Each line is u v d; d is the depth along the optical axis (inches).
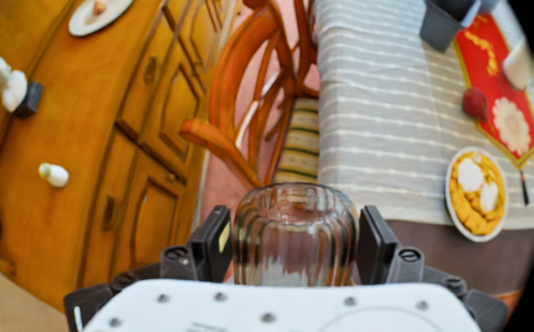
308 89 35.45
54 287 19.54
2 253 21.72
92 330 2.03
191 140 19.68
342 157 19.59
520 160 15.96
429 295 2.11
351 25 23.47
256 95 27.75
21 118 27.08
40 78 29.36
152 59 30.59
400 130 19.56
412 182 18.06
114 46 27.88
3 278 27.05
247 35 23.28
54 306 18.92
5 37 24.42
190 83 43.42
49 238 21.24
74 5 34.55
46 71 29.54
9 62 26.26
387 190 18.27
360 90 21.17
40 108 27.21
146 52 29.18
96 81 26.43
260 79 27.54
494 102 18.37
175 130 39.57
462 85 19.69
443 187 17.35
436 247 16.08
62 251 20.59
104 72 26.65
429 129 19.09
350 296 2.31
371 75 21.61
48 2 29.95
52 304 19.01
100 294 3.38
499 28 20.96
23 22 26.66
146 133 31.67
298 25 33.28
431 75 20.62
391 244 3.55
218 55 54.72
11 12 24.01
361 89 21.21
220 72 21.23
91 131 24.19
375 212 4.58
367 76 21.61
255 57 61.64
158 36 31.12
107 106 24.83
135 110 28.77
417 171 18.24
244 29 22.62
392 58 21.87
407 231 17.03
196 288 2.80
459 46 21.08
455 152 17.98
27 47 28.73
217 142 18.99
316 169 31.70
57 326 36.61
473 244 15.27
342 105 20.94
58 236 21.14
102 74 26.60
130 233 29.50
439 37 19.69
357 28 23.41
